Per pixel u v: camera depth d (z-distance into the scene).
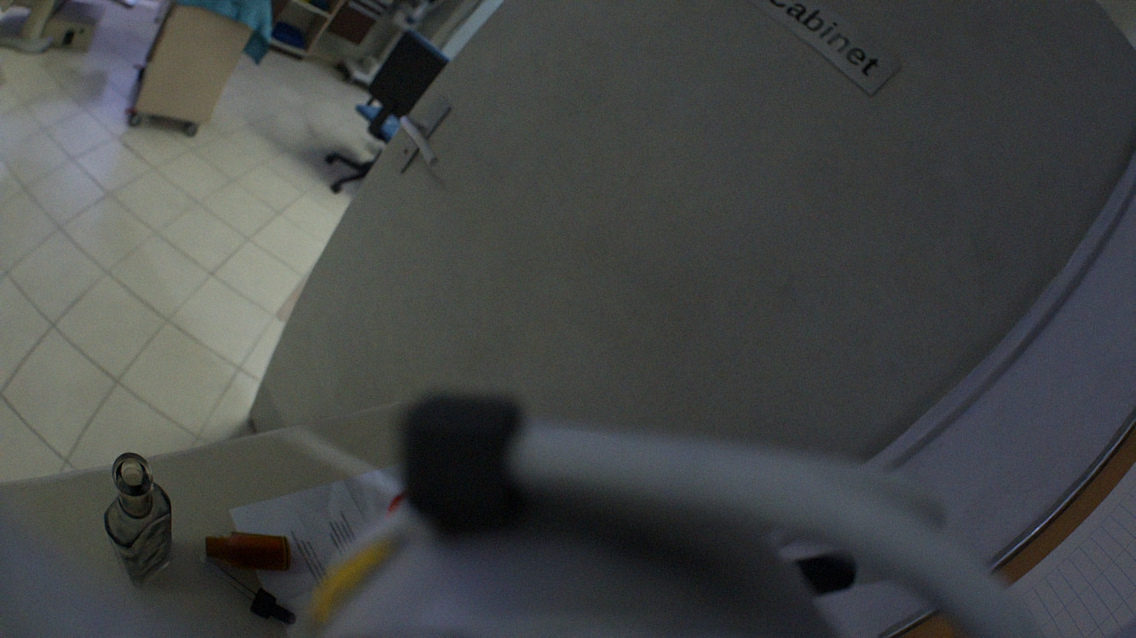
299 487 0.312
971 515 0.239
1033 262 0.369
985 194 0.390
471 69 0.648
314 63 3.108
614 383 0.587
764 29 0.477
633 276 0.568
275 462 0.309
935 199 0.419
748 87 0.494
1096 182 0.310
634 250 0.565
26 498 0.089
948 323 0.422
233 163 1.592
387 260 0.735
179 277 1.060
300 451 0.337
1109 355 0.194
